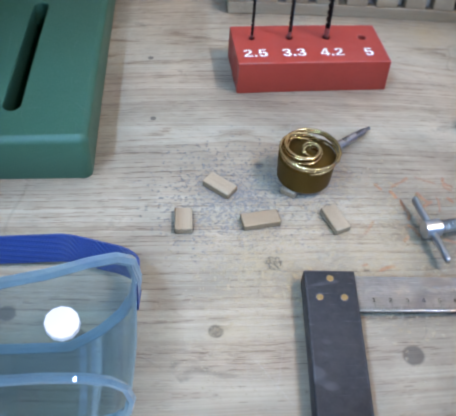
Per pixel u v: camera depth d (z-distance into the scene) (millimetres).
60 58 464
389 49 551
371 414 315
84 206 416
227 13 578
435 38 568
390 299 368
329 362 334
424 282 377
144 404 327
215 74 514
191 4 586
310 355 338
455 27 584
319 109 490
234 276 384
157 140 460
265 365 345
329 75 495
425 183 442
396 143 468
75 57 465
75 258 378
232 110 485
